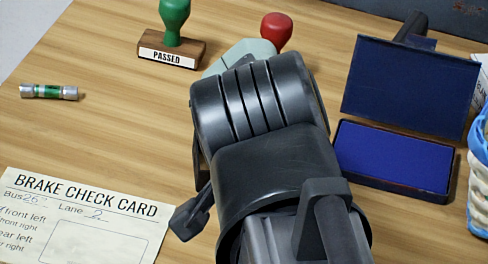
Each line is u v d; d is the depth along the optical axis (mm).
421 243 931
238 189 576
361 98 1028
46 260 865
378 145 1008
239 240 565
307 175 569
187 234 691
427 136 1045
